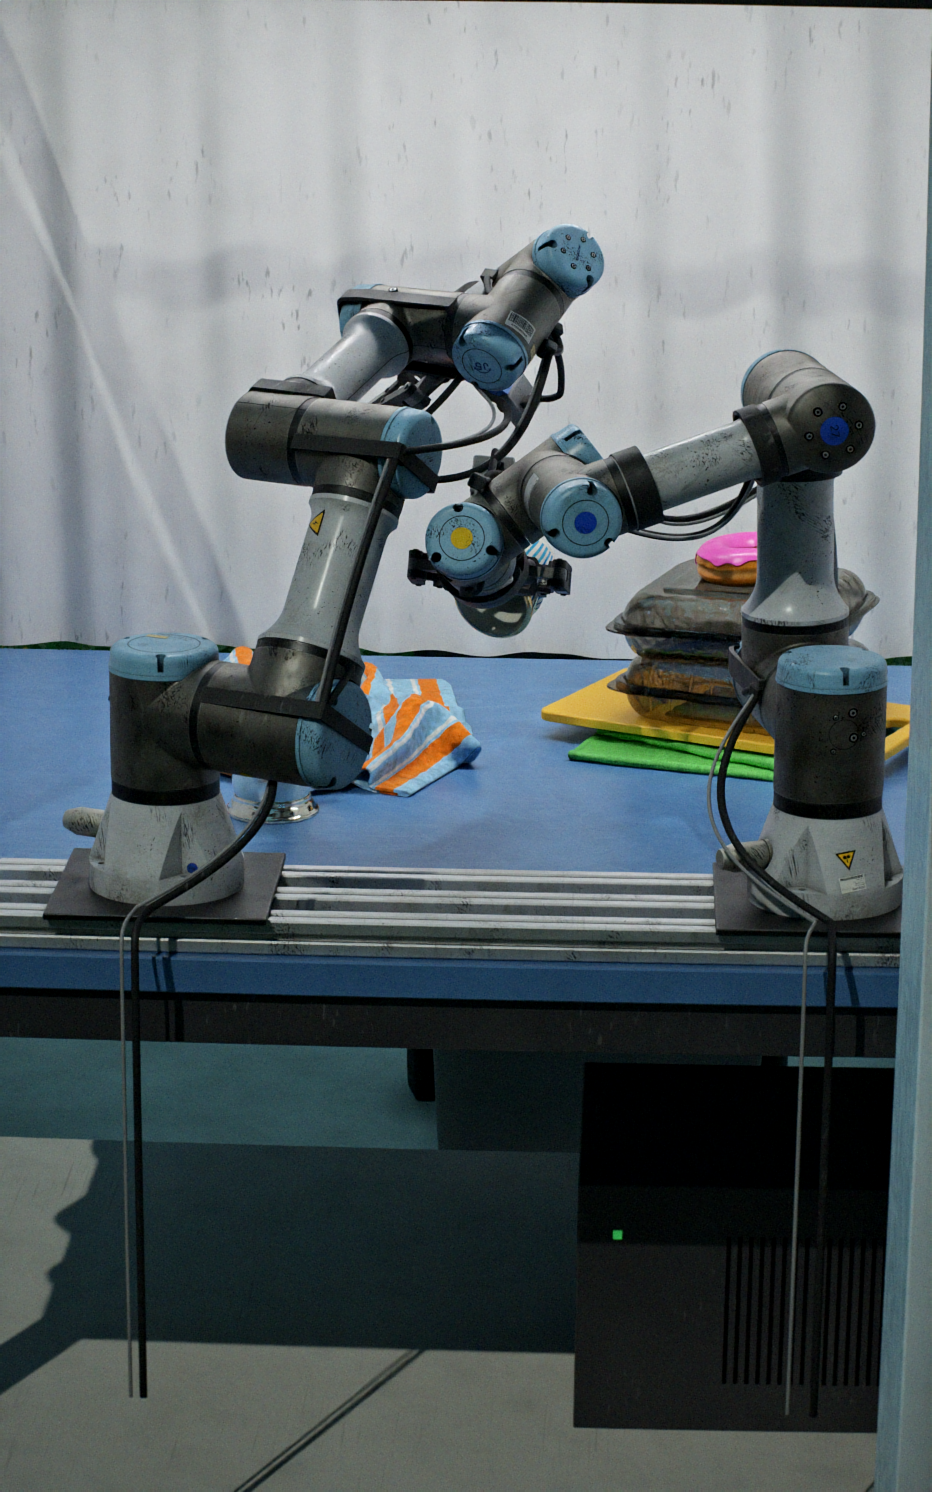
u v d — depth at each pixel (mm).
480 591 3253
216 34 4008
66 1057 5140
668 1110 3652
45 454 4137
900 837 3512
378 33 3998
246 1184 4102
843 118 4002
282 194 4042
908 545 4122
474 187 4025
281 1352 3688
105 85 4029
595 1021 3179
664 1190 3471
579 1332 3508
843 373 4066
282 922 3174
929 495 1972
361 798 3622
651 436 4086
